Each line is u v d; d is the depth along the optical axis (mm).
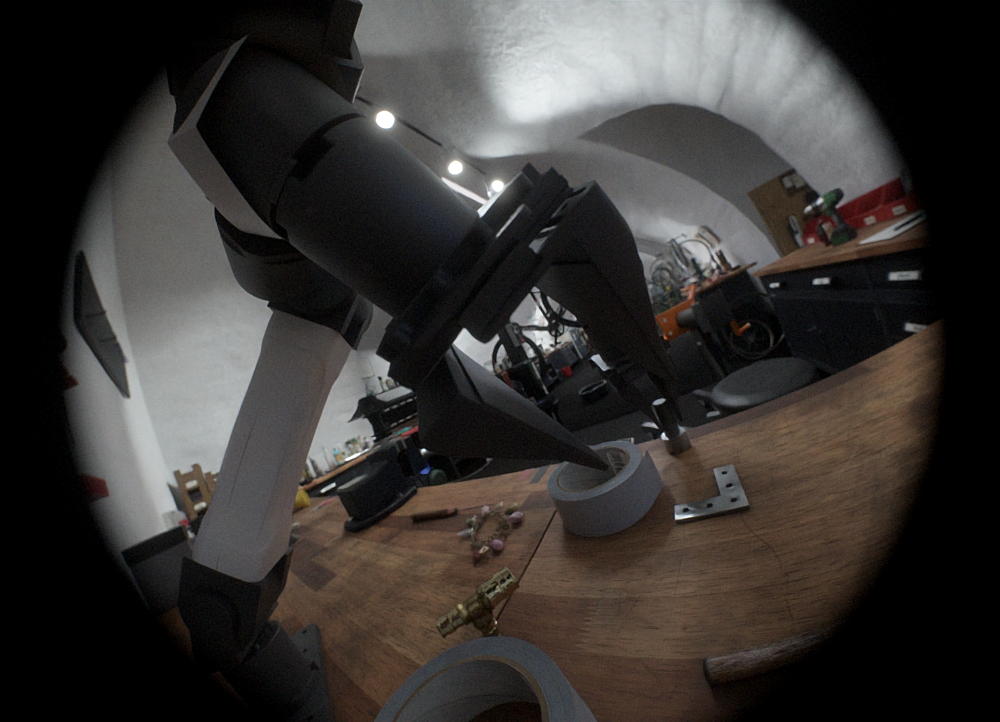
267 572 139
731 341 2275
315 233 74
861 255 542
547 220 76
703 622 104
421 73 1362
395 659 157
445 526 378
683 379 2722
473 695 103
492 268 74
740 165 2149
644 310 88
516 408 97
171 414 1531
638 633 118
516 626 161
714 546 148
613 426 2533
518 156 2574
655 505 224
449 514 408
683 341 4411
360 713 108
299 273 124
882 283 512
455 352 126
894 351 169
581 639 131
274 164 60
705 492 203
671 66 1146
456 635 170
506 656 105
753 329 2227
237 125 52
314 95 61
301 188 65
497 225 79
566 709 68
